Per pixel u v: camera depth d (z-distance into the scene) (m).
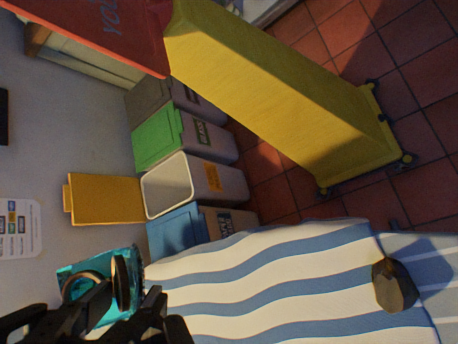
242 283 0.495
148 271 0.643
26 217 1.042
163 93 1.358
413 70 1.160
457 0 1.101
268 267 0.469
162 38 0.438
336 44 1.365
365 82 1.169
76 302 0.189
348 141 0.887
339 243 0.406
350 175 1.116
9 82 1.198
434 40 1.129
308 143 0.851
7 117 1.074
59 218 1.127
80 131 1.357
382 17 1.255
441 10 1.128
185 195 1.583
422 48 1.150
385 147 0.987
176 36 0.446
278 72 0.591
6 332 0.160
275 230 0.473
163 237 1.235
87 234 1.184
